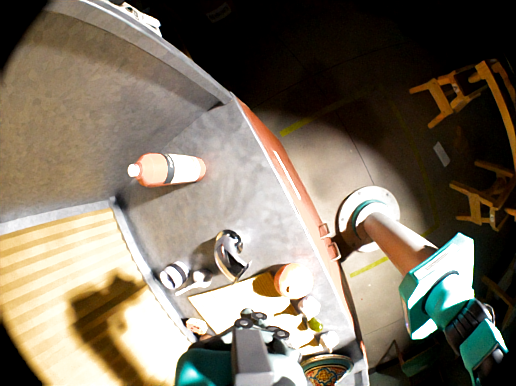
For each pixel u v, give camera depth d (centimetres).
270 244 42.0
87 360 14.9
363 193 110.1
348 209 114.1
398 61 89.8
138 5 52.4
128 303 40.5
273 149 56.4
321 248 50.1
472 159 80.2
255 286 43.3
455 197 91.2
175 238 49.4
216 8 90.6
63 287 22.2
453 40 39.1
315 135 117.8
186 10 104.4
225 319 47.9
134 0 49.5
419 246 45.9
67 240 30.0
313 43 106.2
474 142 76.6
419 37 69.3
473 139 76.6
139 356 30.7
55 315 15.2
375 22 86.1
